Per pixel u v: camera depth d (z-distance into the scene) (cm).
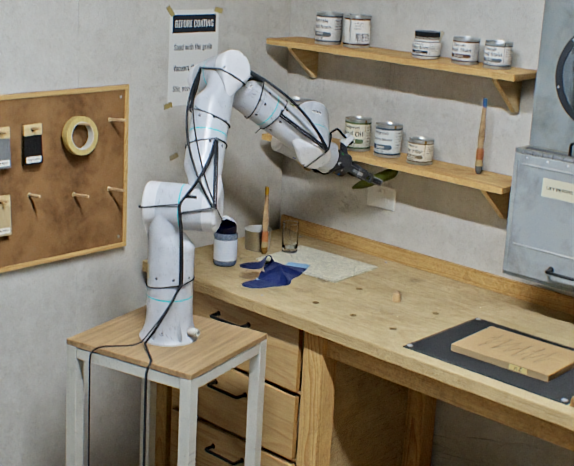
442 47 344.8
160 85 348.3
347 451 345.5
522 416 273.4
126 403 366.4
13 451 336.0
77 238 334.1
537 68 308.0
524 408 265.5
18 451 337.4
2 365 326.3
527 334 306.6
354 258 369.7
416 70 352.8
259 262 358.4
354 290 337.1
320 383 315.9
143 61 341.3
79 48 322.8
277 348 325.6
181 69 353.2
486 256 345.3
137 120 344.5
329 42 359.9
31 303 329.3
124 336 304.0
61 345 341.1
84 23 322.2
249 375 313.8
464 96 342.1
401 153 359.3
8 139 306.7
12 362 328.8
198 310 346.9
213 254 354.3
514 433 348.1
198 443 356.6
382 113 364.5
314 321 308.8
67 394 303.9
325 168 345.5
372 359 303.7
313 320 309.5
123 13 331.8
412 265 363.2
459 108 343.9
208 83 303.0
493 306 329.5
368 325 308.0
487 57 319.9
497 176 332.9
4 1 301.4
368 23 354.7
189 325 302.2
